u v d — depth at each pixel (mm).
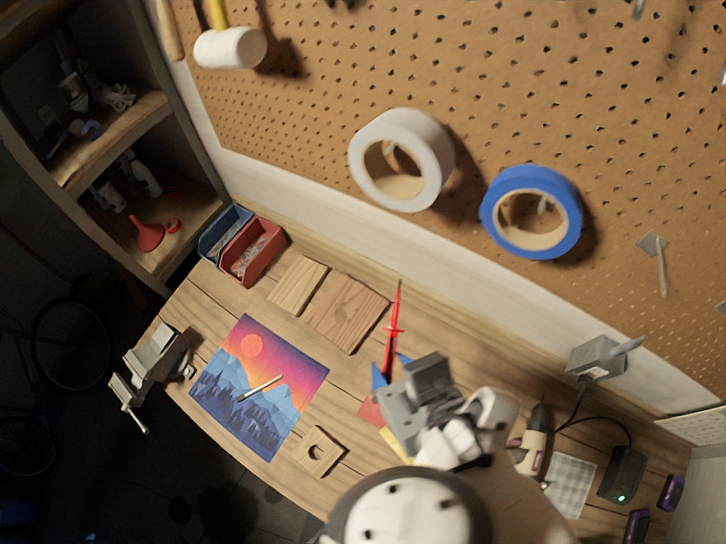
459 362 692
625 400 542
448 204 408
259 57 286
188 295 775
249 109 446
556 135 238
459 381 670
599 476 522
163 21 251
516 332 633
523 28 172
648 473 496
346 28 250
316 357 699
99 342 1564
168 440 1309
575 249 334
